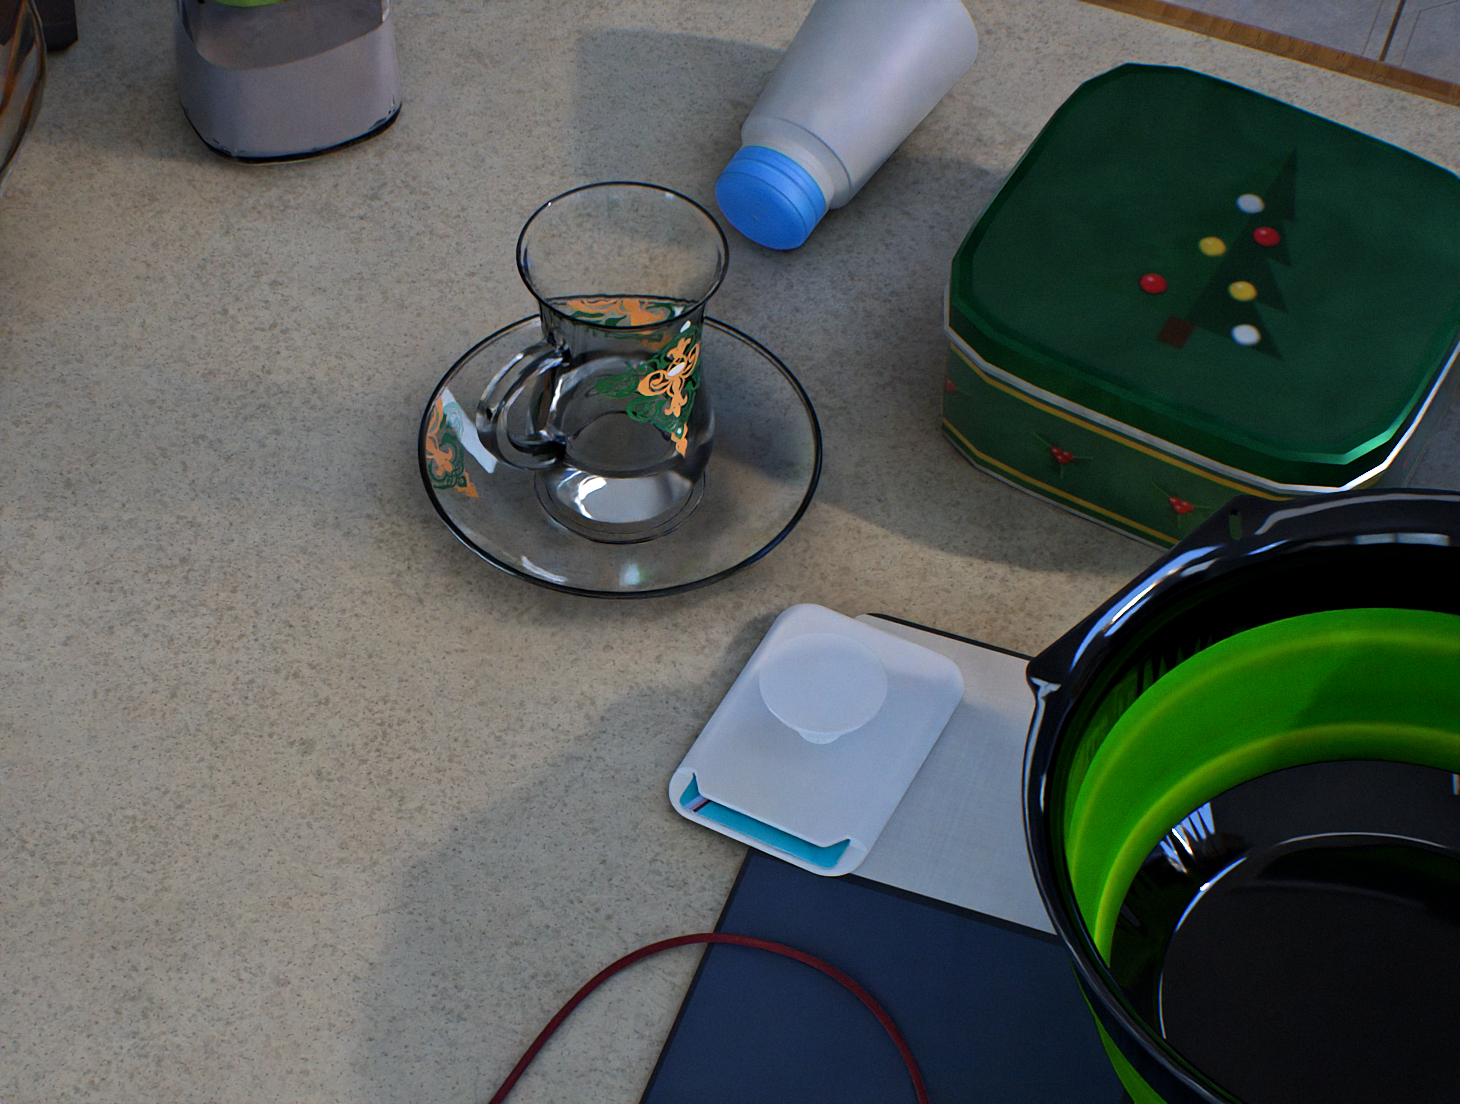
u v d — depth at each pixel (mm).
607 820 1077
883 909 1051
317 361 1204
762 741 1084
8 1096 1015
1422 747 1052
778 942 1044
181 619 1131
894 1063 1016
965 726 1095
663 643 1122
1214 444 1094
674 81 1296
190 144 1277
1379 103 1287
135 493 1166
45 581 1142
